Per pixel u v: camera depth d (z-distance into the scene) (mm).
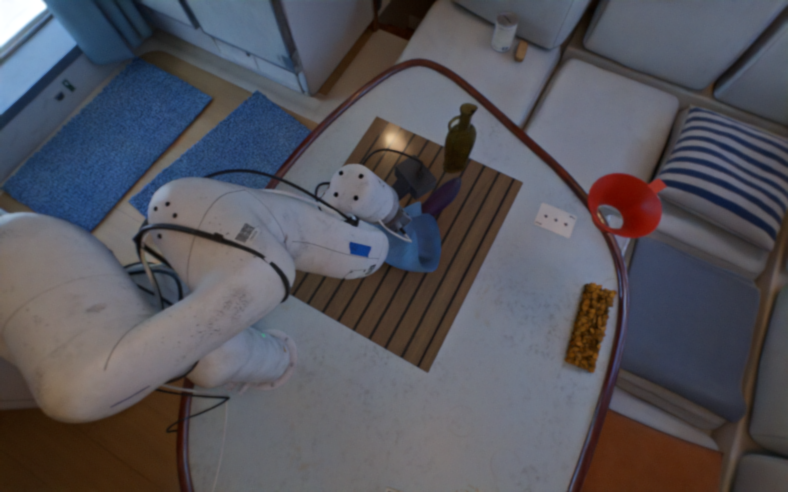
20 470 1395
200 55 2040
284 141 1833
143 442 1420
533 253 898
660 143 1325
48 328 248
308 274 888
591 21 1381
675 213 1228
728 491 974
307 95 1922
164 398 1470
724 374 1044
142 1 1770
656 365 1033
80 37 1751
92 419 265
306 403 795
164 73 1985
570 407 786
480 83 1407
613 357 808
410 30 2643
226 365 535
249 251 310
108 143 1848
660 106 1362
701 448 936
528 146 992
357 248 498
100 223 1722
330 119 1020
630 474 888
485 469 750
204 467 758
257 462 760
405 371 814
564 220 922
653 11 1226
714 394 1005
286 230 413
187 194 325
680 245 1228
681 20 1210
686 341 1073
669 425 1025
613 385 788
